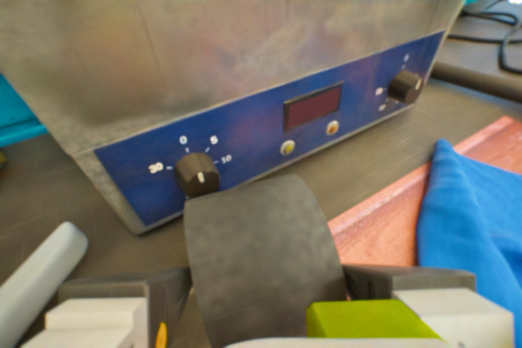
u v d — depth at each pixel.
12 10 0.095
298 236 0.115
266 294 0.108
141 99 0.138
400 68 0.239
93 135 0.136
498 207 0.214
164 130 0.155
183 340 0.163
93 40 0.112
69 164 0.282
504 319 0.062
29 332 0.170
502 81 0.312
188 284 0.120
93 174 0.150
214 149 0.184
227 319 0.105
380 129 0.300
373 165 0.261
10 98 0.311
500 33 0.480
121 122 0.140
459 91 0.349
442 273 0.078
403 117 0.314
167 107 0.148
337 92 0.211
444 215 0.190
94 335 0.064
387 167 0.258
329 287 0.113
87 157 0.142
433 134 0.290
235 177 0.214
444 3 0.217
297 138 0.224
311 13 0.158
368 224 0.214
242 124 0.183
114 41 0.116
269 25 0.149
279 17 0.149
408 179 0.245
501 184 0.228
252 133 0.193
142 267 0.197
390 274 0.078
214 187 0.179
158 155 0.163
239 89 0.166
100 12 0.107
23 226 0.228
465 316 0.062
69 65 0.113
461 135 0.286
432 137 0.286
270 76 0.172
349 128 0.257
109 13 0.109
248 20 0.141
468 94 0.343
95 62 0.117
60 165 0.282
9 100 0.312
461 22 0.530
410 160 0.263
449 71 0.346
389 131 0.297
